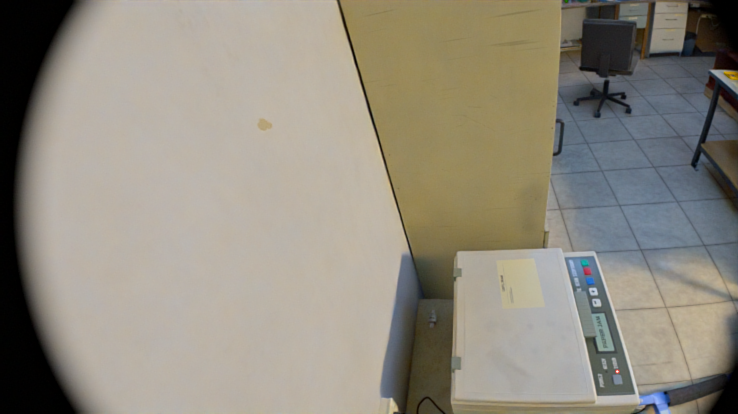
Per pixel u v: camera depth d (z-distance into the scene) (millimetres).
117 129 223
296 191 469
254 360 355
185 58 288
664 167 2289
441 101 769
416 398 979
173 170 273
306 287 477
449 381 996
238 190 354
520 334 730
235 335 331
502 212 974
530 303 780
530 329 733
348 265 632
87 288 195
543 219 968
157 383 237
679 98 2921
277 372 393
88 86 200
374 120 831
